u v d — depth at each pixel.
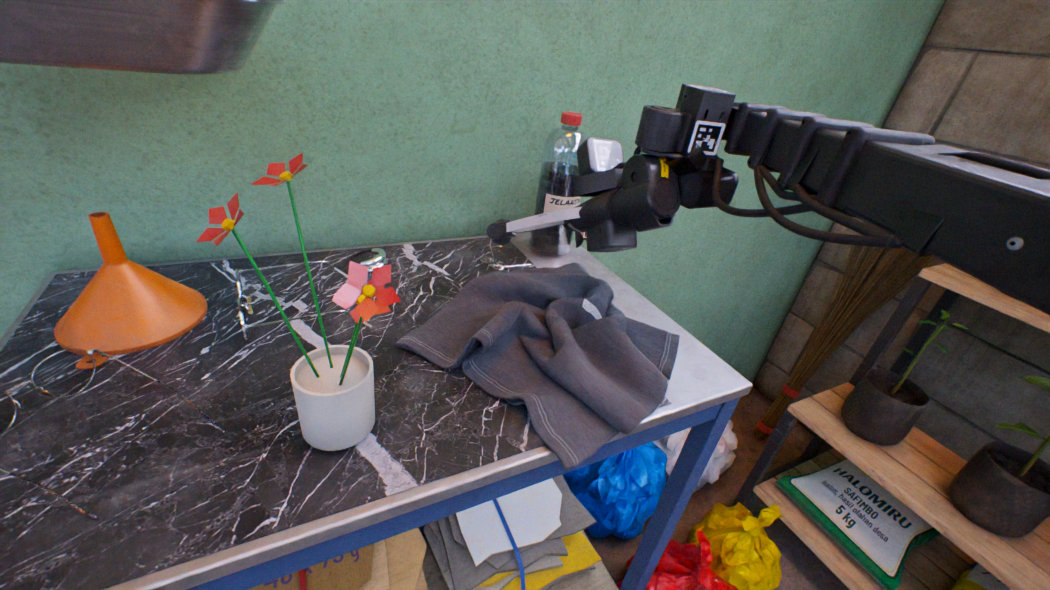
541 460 0.442
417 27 0.651
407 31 0.648
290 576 0.664
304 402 0.376
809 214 1.356
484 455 0.428
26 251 0.581
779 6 0.918
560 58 0.768
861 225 0.281
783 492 1.184
